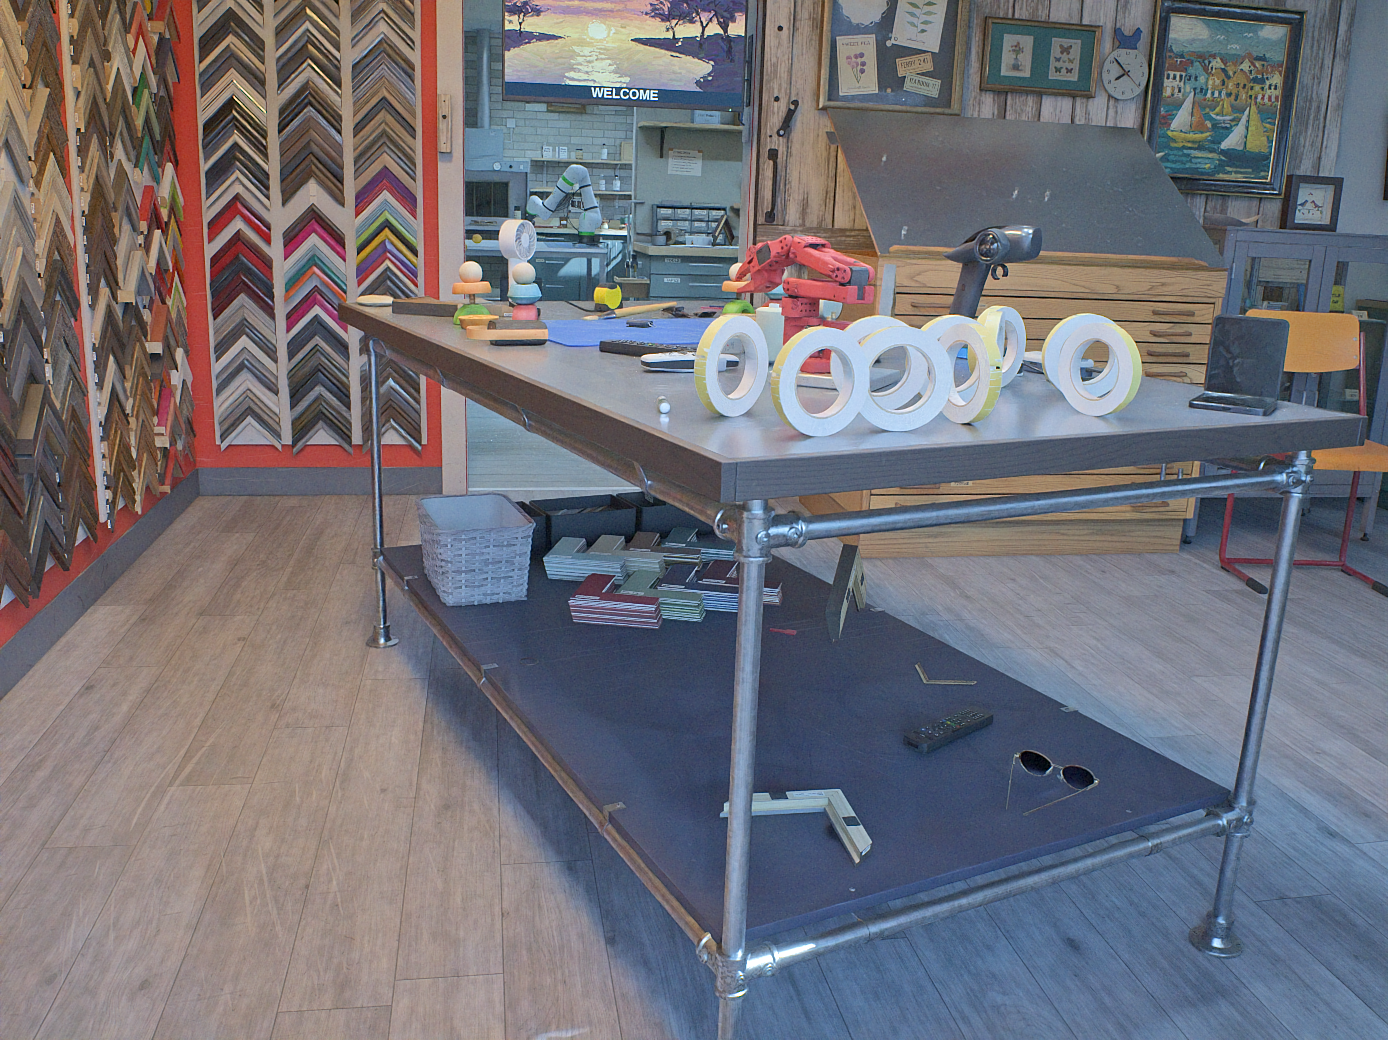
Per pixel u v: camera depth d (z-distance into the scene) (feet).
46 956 5.629
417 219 14.132
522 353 6.437
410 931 5.992
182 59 13.271
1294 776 8.043
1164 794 5.906
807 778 5.965
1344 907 6.458
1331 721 8.982
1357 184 16.150
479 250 30.014
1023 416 4.955
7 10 8.330
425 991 5.531
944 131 13.720
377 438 9.458
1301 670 10.030
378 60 13.541
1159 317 12.689
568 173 32.173
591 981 5.659
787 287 5.712
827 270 5.451
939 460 4.231
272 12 13.275
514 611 8.263
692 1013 5.456
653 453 4.274
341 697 8.804
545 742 6.310
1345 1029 5.437
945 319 4.981
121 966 5.590
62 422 9.276
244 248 13.813
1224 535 13.008
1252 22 15.056
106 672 9.069
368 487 14.869
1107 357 12.697
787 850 5.276
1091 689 9.478
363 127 13.708
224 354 14.082
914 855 5.268
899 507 4.402
